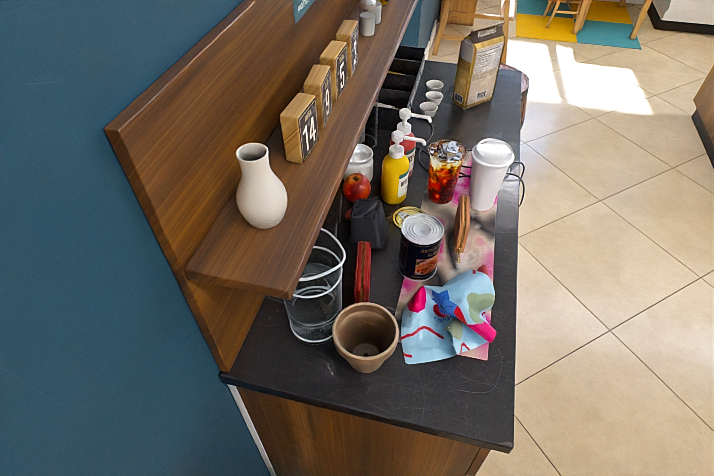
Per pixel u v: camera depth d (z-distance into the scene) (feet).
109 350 1.741
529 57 11.928
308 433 3.180
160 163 1.735
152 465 2.197
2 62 1.147
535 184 8.512
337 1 3.514
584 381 5.895
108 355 1.740
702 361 6.086
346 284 3.191
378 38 3.592
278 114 2.774
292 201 2.321
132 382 1.921
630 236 7.620
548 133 9.619
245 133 2.387
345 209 3.701
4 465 1.368
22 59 1.196
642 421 5.549
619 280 6.999
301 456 3.617
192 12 1.870
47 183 1.339
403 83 4.758
